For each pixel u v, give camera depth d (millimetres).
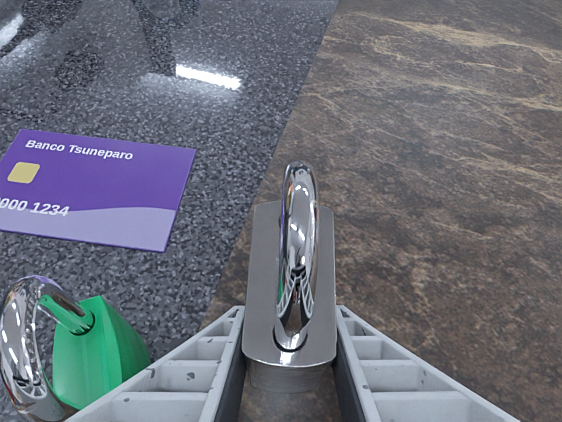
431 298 154
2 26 237
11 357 70
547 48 242
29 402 71
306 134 196
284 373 107
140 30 238
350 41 237
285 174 92
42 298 84
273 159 187
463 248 166
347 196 178
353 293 154
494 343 145
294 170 89
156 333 144
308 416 131
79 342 105
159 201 173
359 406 76
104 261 158
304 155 189
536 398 136
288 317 85
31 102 204
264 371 109
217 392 79
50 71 217
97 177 178
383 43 238
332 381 137
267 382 121
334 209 174
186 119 201
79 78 214
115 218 168
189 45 232
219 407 76
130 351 117
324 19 251
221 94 211
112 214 169
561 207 179
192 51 229
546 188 184
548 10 265
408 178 184
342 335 106
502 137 200
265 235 121
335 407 132
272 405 132
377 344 104
